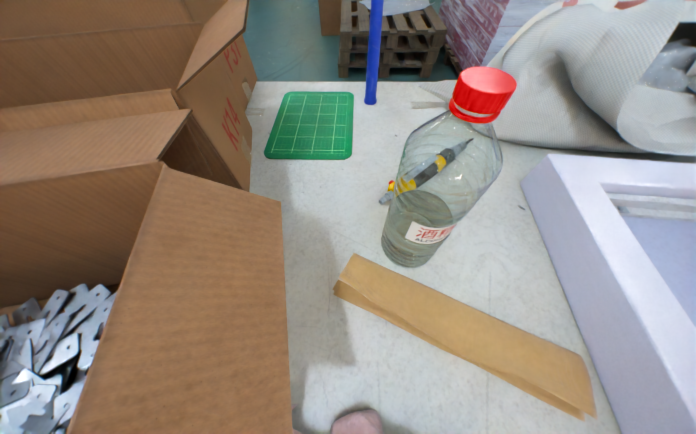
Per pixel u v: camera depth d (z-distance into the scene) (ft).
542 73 1.468
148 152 0.681
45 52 1.267
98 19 1.370
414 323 1.039
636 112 1.579
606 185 1.218
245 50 2.153
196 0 1.440
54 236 0.809
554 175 1.279
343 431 0.820
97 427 0.356
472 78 0.526
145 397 0.405
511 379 0.959
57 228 0.780
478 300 1.147
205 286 0.564
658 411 0.764
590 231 1.049
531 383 0.951
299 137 1.881
